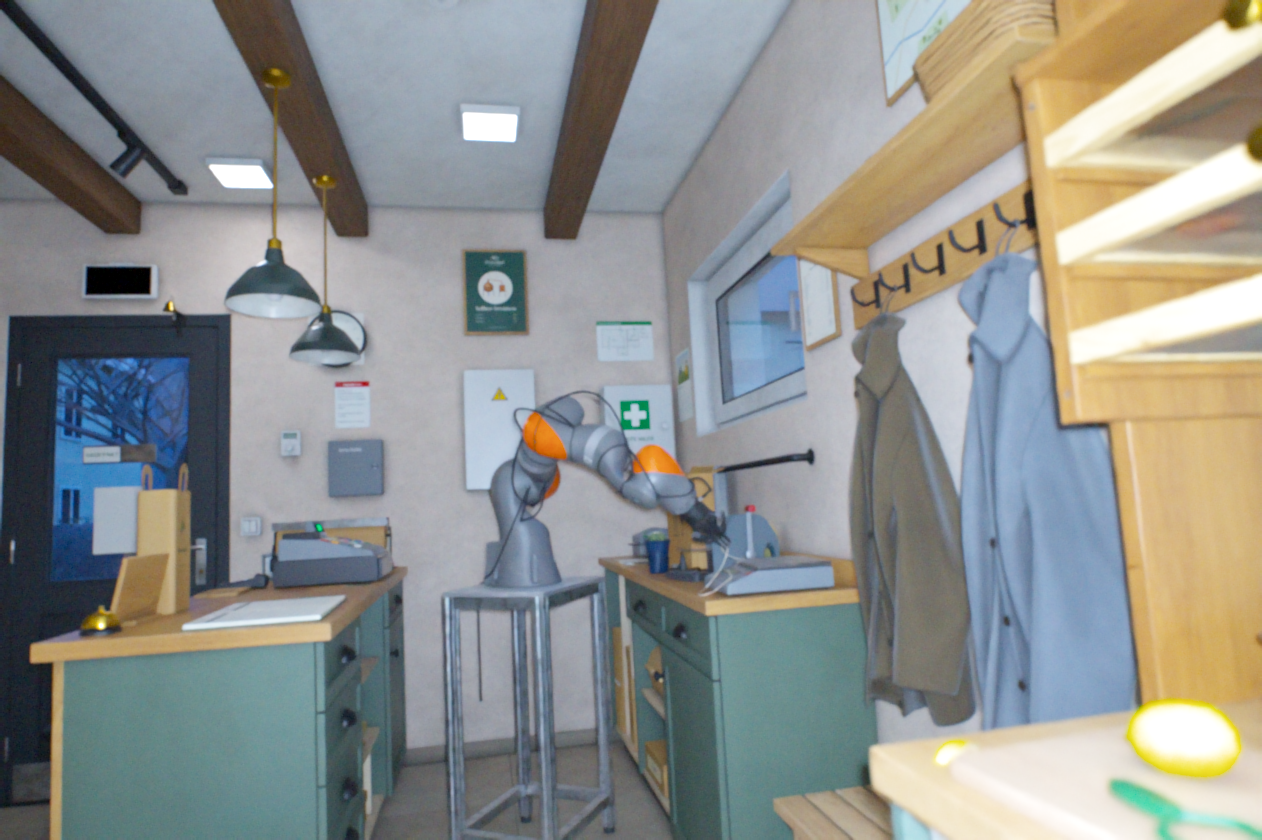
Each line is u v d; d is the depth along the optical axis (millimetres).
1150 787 536
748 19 2390
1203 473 835
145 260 3456
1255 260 819
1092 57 788
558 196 3326
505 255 3783
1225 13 573
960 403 1558
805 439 2311
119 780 1591
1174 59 651
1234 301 607
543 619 2287
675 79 2715
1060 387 802
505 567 2505
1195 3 702
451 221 3762
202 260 3506
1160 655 795
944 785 637
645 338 3886
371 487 3467
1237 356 798
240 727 1650
